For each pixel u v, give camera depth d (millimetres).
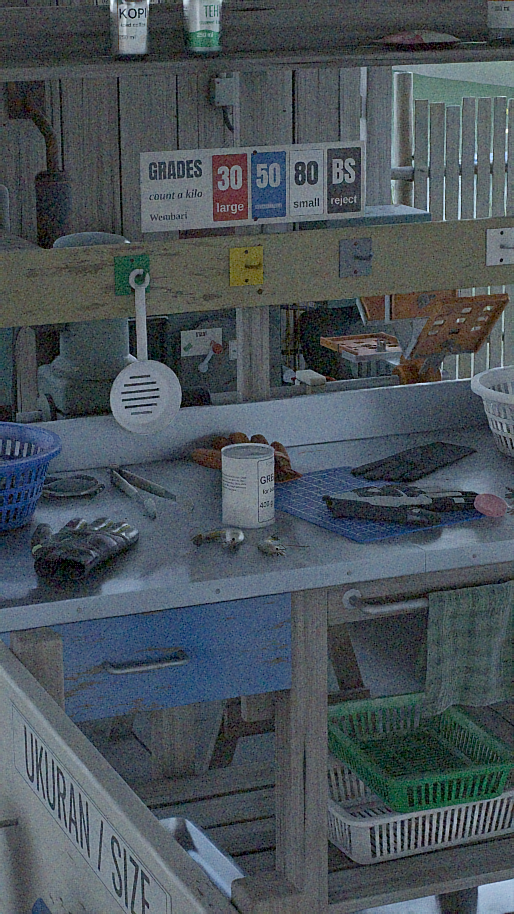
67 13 3266
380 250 3561
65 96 6226
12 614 2777
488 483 3346
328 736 3443
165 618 2878
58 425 3417
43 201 5982
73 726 1254
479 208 6869
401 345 4341
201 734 4567
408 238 3575
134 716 4558
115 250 3379
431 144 6748
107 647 2854
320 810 3067
